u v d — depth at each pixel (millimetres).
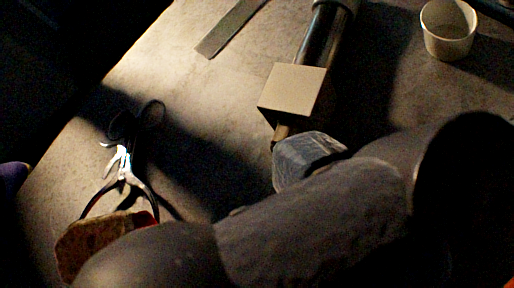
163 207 258
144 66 329
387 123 218
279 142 82
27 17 1803
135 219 214
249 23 298
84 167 308
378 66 236
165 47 329
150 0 1913
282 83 216
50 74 1682
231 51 293
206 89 287
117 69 345
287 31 279
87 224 220
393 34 241
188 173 261
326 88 214
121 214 210
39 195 320
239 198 237
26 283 284
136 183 260
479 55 209
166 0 1849
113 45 1873
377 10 254
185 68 306
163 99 301
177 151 273
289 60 266
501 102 192
